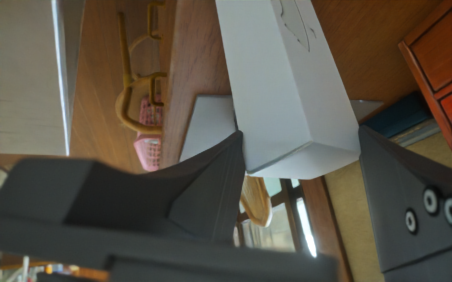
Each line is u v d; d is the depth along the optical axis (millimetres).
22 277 2139
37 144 341
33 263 2368
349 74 311
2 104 254
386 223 100
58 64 220
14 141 324
